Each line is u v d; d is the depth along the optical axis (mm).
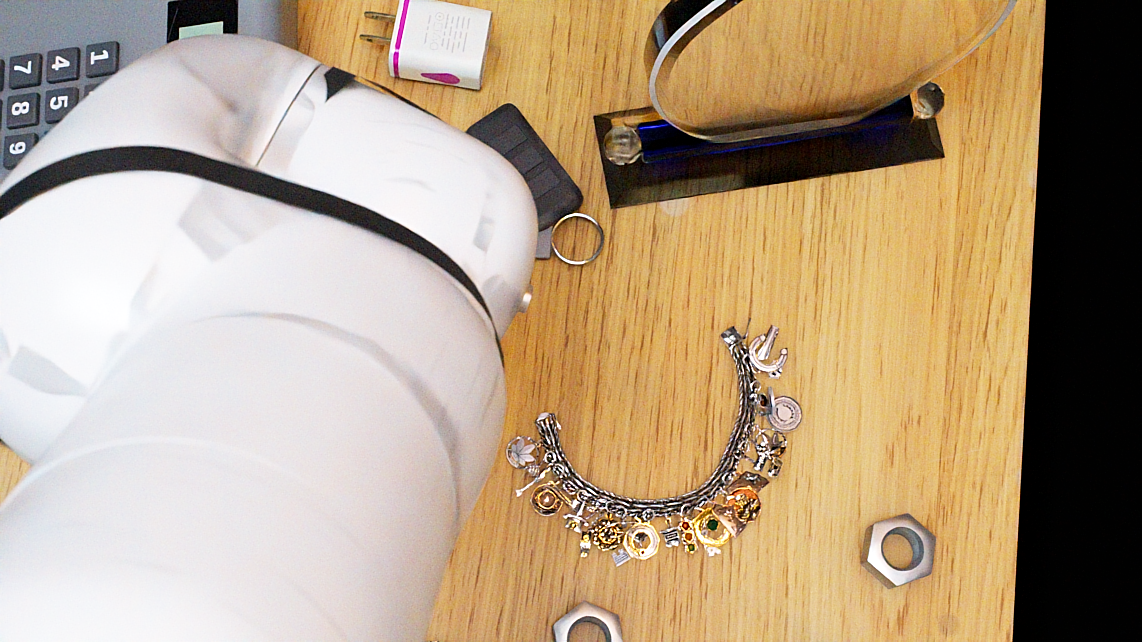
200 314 303
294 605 229
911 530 719
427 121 418
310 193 342
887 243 773
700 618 719
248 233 322
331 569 242
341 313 308
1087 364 1759
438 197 403
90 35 725
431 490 292
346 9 790
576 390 744
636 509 729
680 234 768
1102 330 1771
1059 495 1717
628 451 738
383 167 403
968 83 798
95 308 309
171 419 259
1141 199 1817
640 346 752
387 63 784
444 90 782
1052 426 1738
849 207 777
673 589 722
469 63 759
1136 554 1704
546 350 749
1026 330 765
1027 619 1679
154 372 280
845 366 755
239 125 386
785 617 721
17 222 317
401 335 316
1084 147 1830
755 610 721
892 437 747
